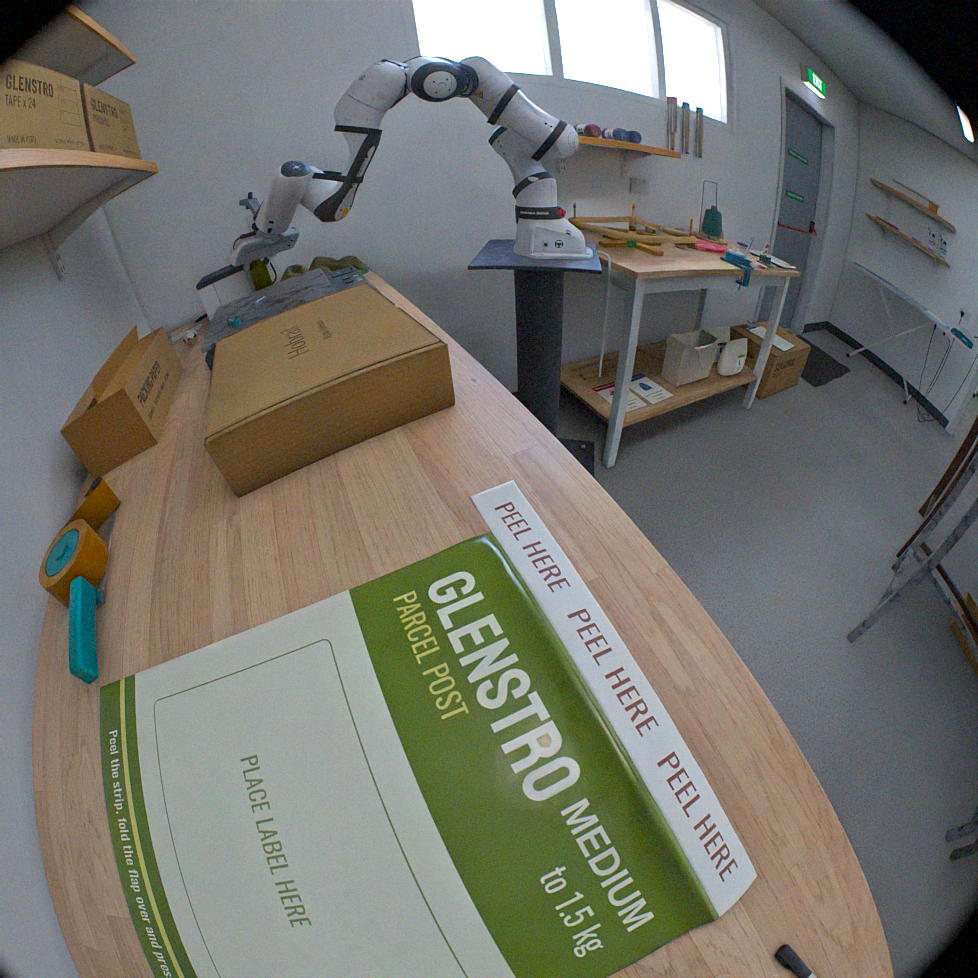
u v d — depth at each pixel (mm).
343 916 170
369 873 192
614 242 1153
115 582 368
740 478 1531
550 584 312
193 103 528
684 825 179
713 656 261
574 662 266
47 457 442
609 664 265
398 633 307
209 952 132
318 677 287
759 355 1600
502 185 1142
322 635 310
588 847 192
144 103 430
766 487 1482
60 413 493
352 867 195
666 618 288
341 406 416
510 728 252
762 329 1859
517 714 257
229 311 768
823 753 777
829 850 134
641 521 1450
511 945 153
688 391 1604
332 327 501
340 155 883
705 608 1191
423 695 273
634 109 964
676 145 1122
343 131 560
